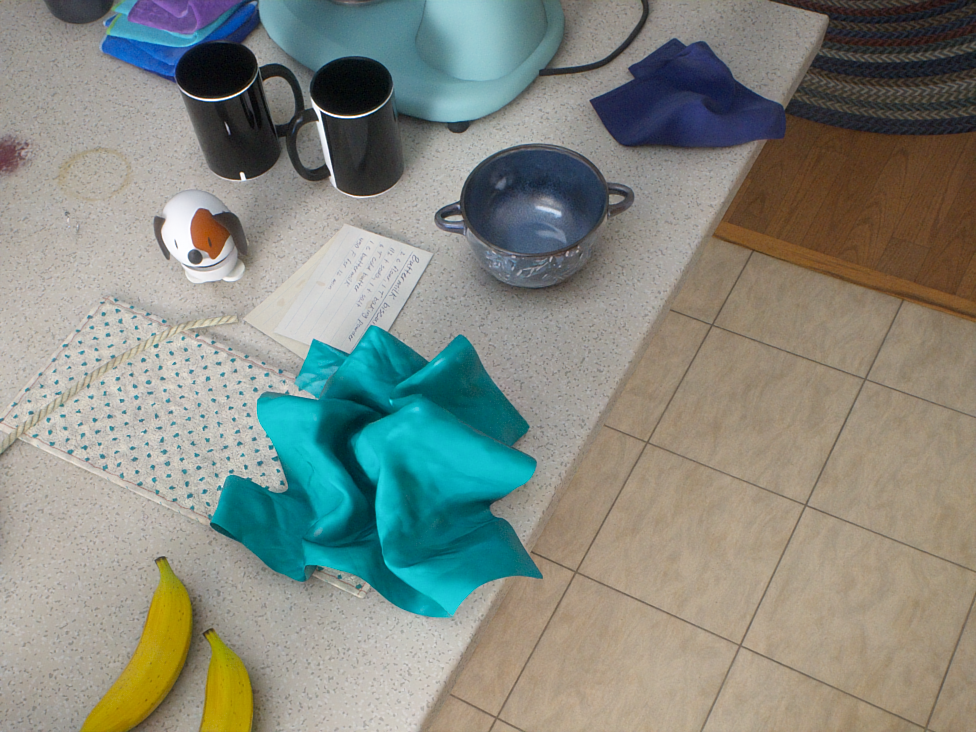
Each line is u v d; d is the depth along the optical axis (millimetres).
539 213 975
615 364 911
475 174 924
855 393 1971
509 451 778
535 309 944
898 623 1757
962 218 2145
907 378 1979
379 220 1003
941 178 2196
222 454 885
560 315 939
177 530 858
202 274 947
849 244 2134
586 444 888
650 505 1887
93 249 1004
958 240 2120
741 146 1018
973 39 2354
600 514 1884
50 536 862
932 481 1876
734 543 1842
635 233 977
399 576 779
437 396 813
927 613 1762
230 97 951
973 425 1924
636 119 1041
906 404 1953
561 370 911
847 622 1762
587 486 1913
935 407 1946
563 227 968
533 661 1760
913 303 2057
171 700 790
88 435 901
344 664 795
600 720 1707
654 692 1724
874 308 2058
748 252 2142
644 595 1805
